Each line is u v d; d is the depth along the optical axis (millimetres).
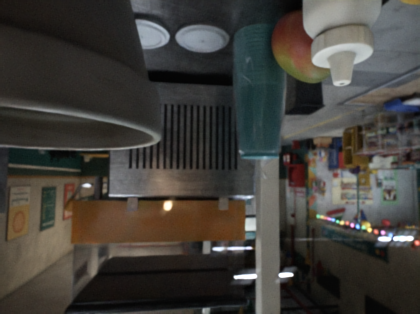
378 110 4274
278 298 554
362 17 204
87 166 6308
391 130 5081
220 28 453
